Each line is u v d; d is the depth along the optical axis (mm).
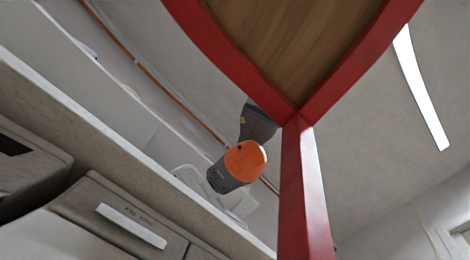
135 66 1674
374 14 323
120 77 1516
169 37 1725
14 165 371
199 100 1983
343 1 321
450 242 2071
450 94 1930
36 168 384
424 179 2450
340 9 325
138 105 1099
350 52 330
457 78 1870
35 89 397
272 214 2170
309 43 344
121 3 1680
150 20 1693
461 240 2086
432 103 1926
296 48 348
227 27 335
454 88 1907
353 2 322
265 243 1863
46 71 1063
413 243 2335
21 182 364
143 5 1666
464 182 2277
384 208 2708
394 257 2400
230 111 2044
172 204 532
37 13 979
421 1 304
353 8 325
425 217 2388
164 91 1758
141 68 1672
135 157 459
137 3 1666
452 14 1687
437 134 2092
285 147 334
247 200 1454
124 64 1606
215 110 2038
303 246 182
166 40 1735
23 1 973
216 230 582
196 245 559
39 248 339
